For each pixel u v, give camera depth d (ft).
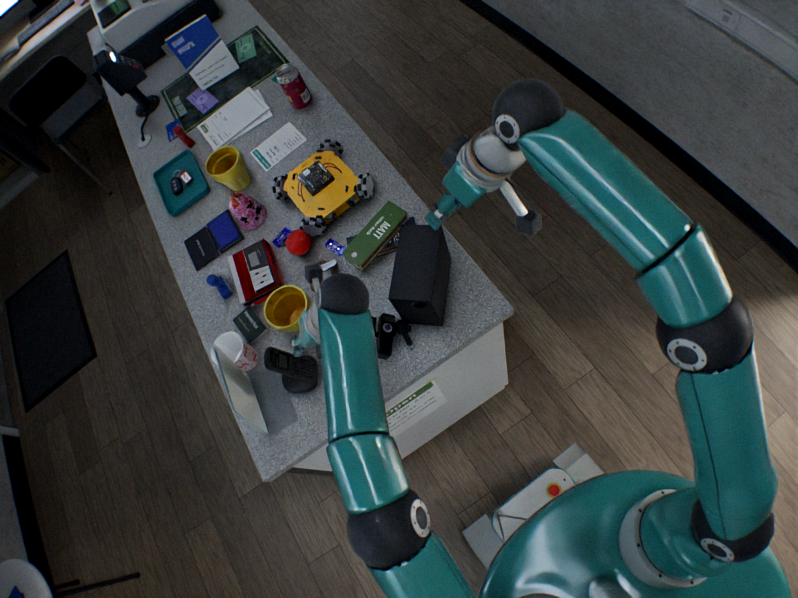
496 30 8.416
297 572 5.731
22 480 7.123
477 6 8.589
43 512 6.913
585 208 1.462
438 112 7.975
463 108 7.879
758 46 4.151
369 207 3.847
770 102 4.566
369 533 1.568
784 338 5.361
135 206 8.950
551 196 6.860
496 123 1.527
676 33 5.130
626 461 5.333
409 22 9.054
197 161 4.564
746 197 5.724
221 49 4.715
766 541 1.761
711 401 1.487
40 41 8.017
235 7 5.502
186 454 6.704
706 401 1.498
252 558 5.923
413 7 9.210
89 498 6.811
